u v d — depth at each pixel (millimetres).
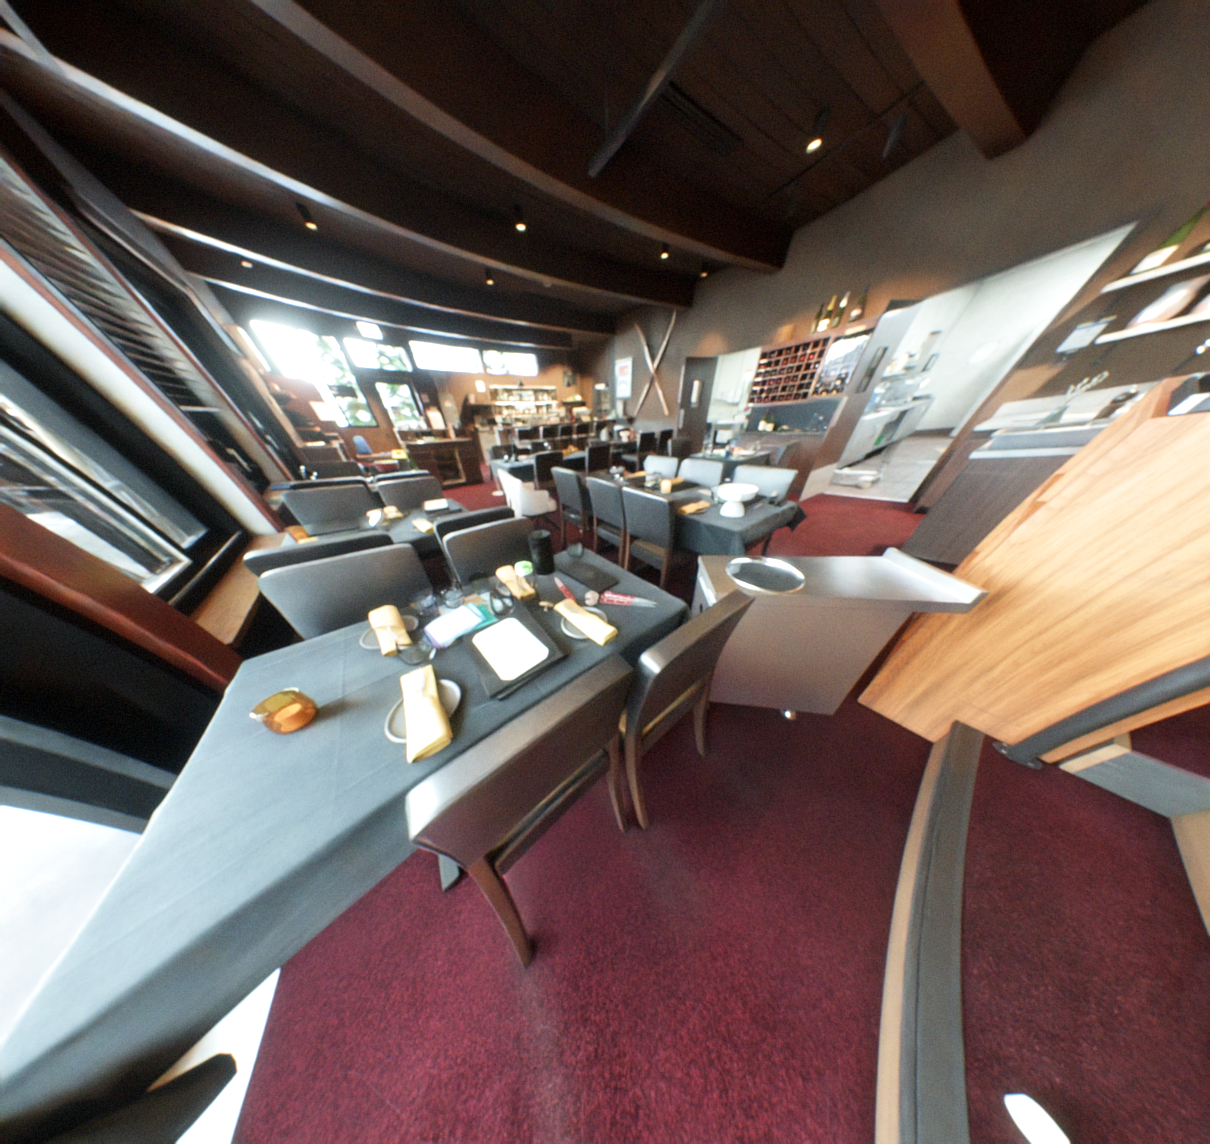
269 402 4465
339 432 5963
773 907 967
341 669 881
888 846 1092
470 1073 810
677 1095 781
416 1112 794
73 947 515
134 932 511
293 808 596
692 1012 842
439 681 796
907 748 1353
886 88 2742
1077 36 2888
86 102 3043
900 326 3615
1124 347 3102
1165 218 2951
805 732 1397
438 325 6288
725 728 1415
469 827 519
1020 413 3419
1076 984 829
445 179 2968
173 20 2337
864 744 1358
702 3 1692
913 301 3511
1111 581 964
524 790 596
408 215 3030
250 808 607
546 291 5128
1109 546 945
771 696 1338
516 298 5406
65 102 3104
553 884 1005
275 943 564
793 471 2171
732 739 1370
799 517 2048
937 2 1965
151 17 2359
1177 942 903
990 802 1070
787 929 939
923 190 3515
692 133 2640
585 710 555
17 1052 462
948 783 1099
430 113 2056
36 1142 498
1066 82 3087
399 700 773
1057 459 2106
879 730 1413
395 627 991
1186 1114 753
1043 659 1087
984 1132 700
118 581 982
